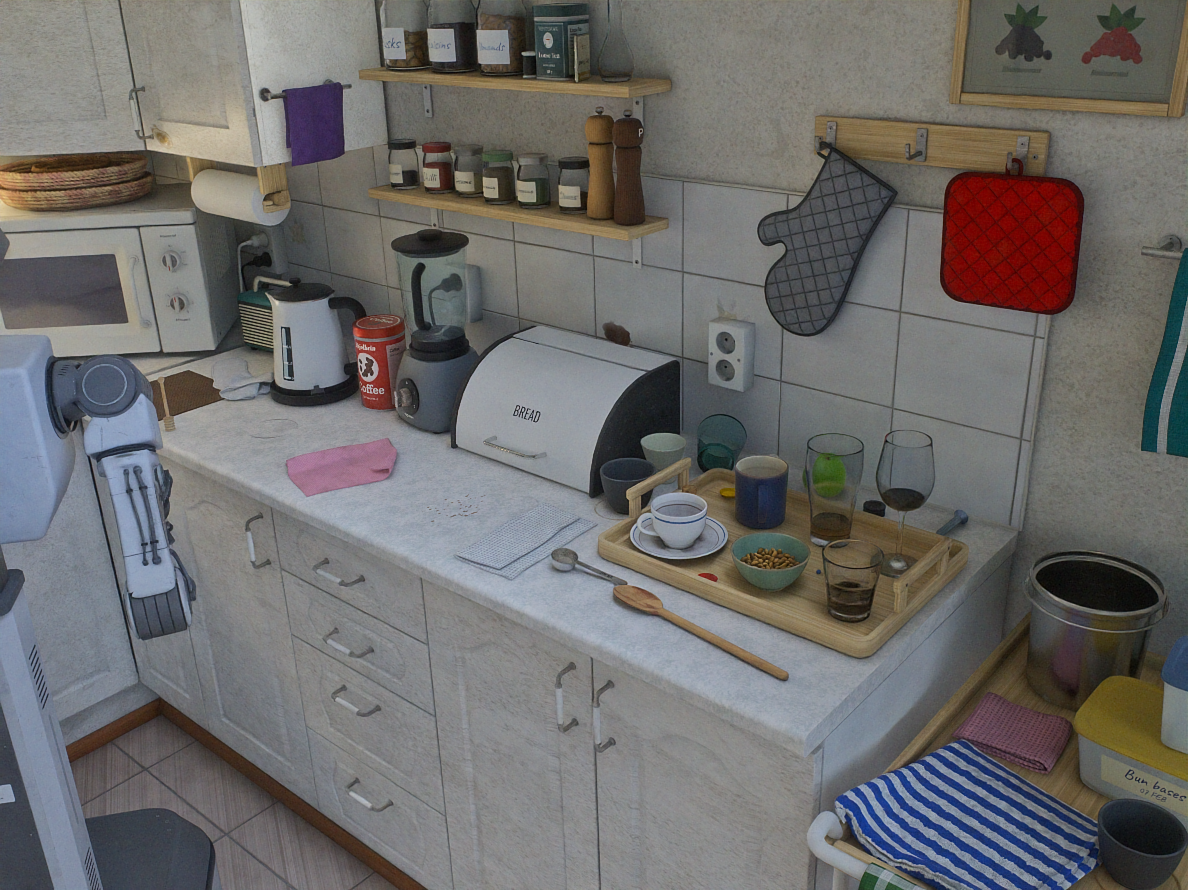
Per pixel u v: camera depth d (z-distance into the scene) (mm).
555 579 1632
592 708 1585
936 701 1616
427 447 2083
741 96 1800
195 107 2228
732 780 1445
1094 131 1472
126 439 1678
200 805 2533
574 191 1991
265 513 2026
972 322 1659
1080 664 1501
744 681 1392
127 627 2830
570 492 1892
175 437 2166
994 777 1397
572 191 1992
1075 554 1605
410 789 2001
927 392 1743
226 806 2527
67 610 2519
